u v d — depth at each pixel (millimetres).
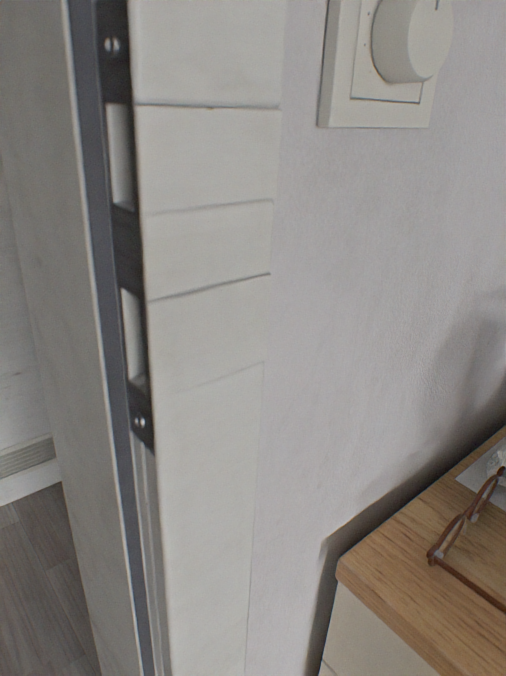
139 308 201
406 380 377
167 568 247
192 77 154
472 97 288
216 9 150
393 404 379
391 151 258
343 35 195
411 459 450
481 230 362
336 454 350
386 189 268
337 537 410
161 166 159
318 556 400
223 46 156
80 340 219
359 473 388
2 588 1118
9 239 1083
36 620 1054
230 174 178
